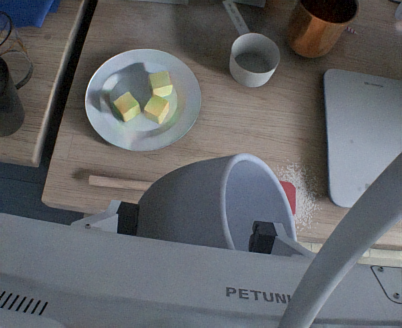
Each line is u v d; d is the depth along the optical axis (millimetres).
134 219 180
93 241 137
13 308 100
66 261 123
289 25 549
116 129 520
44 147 560
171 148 527
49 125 552
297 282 131
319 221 506
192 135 536
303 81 578
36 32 580
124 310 109
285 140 543
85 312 105
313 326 114
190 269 130
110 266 125
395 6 655
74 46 623
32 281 111
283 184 511
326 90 555
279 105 561
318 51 550
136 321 106
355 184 508
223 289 123
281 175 525
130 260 130
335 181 508
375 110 550
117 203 189
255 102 560
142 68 559
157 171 515
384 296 128
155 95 518
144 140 516
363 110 548
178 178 200
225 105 555
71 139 522
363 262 834
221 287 123
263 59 584
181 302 114
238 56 583
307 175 526
